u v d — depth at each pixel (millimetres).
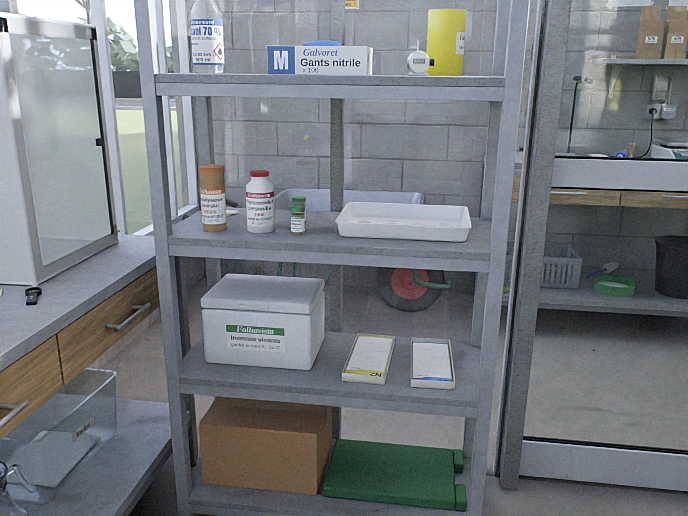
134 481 1669
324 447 1828
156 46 1384
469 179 3553
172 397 1630
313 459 1706
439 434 2290
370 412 2433
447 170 3556
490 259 1394
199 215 1719
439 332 3187
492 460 2140
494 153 1637
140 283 1625
